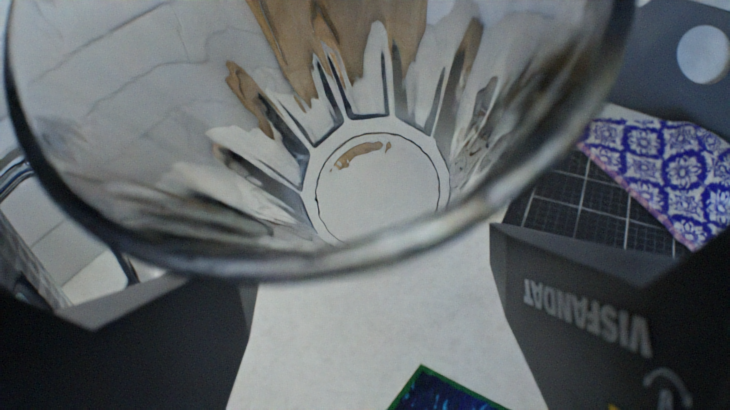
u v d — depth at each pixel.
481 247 0.442
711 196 0.435
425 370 0.353
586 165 0.514
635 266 0.060
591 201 0.471
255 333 0.389
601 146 0.531
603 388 0.060
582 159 0.522
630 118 0.584
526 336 0.087
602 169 0.507
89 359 0.051
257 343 0.382
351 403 0.338
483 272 0.420
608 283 0.058
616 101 0.605
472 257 0.434
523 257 0.085
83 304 0.065
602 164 0.506
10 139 0.346
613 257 0.066
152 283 0.076
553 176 0.504
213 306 0.084
